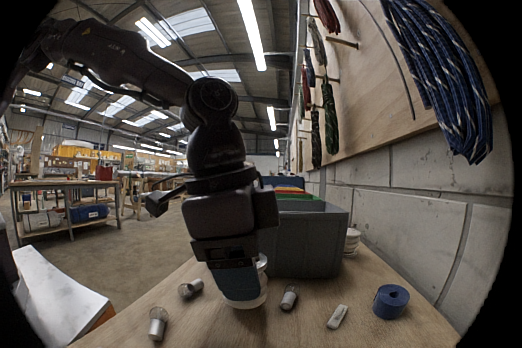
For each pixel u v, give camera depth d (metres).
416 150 0.190
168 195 0.169
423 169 0.173
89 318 0.110
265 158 10.232
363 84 0.331
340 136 0.579
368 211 0.385
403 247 0.207
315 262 0.233
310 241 0.235
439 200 0.129
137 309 0.126
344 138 0.537
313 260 0.234
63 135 5.786
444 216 0.113
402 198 0.236
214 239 0.117
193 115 0.120
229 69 5.859
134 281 0.956
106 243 1.445
